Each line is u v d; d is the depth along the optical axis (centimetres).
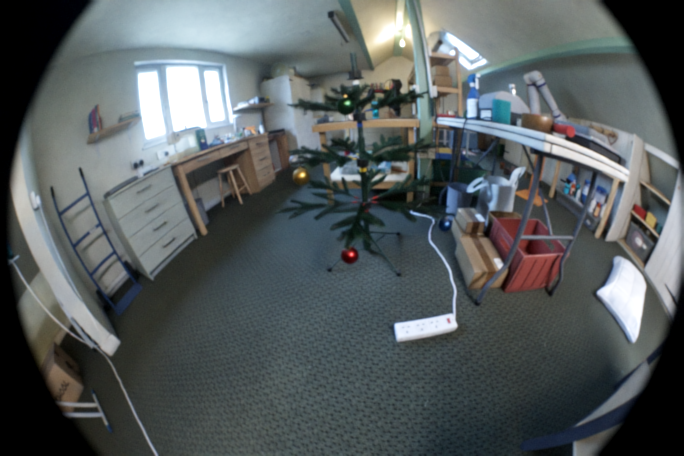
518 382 35.2
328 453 30.2
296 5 108.4
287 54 249.8
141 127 103.9
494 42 119.4
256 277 102.0
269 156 247.3
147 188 92.6
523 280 65.8
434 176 168.6
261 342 67.0
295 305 84.3
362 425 38.5
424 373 51.2
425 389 46.0
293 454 29.1
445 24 148.5
